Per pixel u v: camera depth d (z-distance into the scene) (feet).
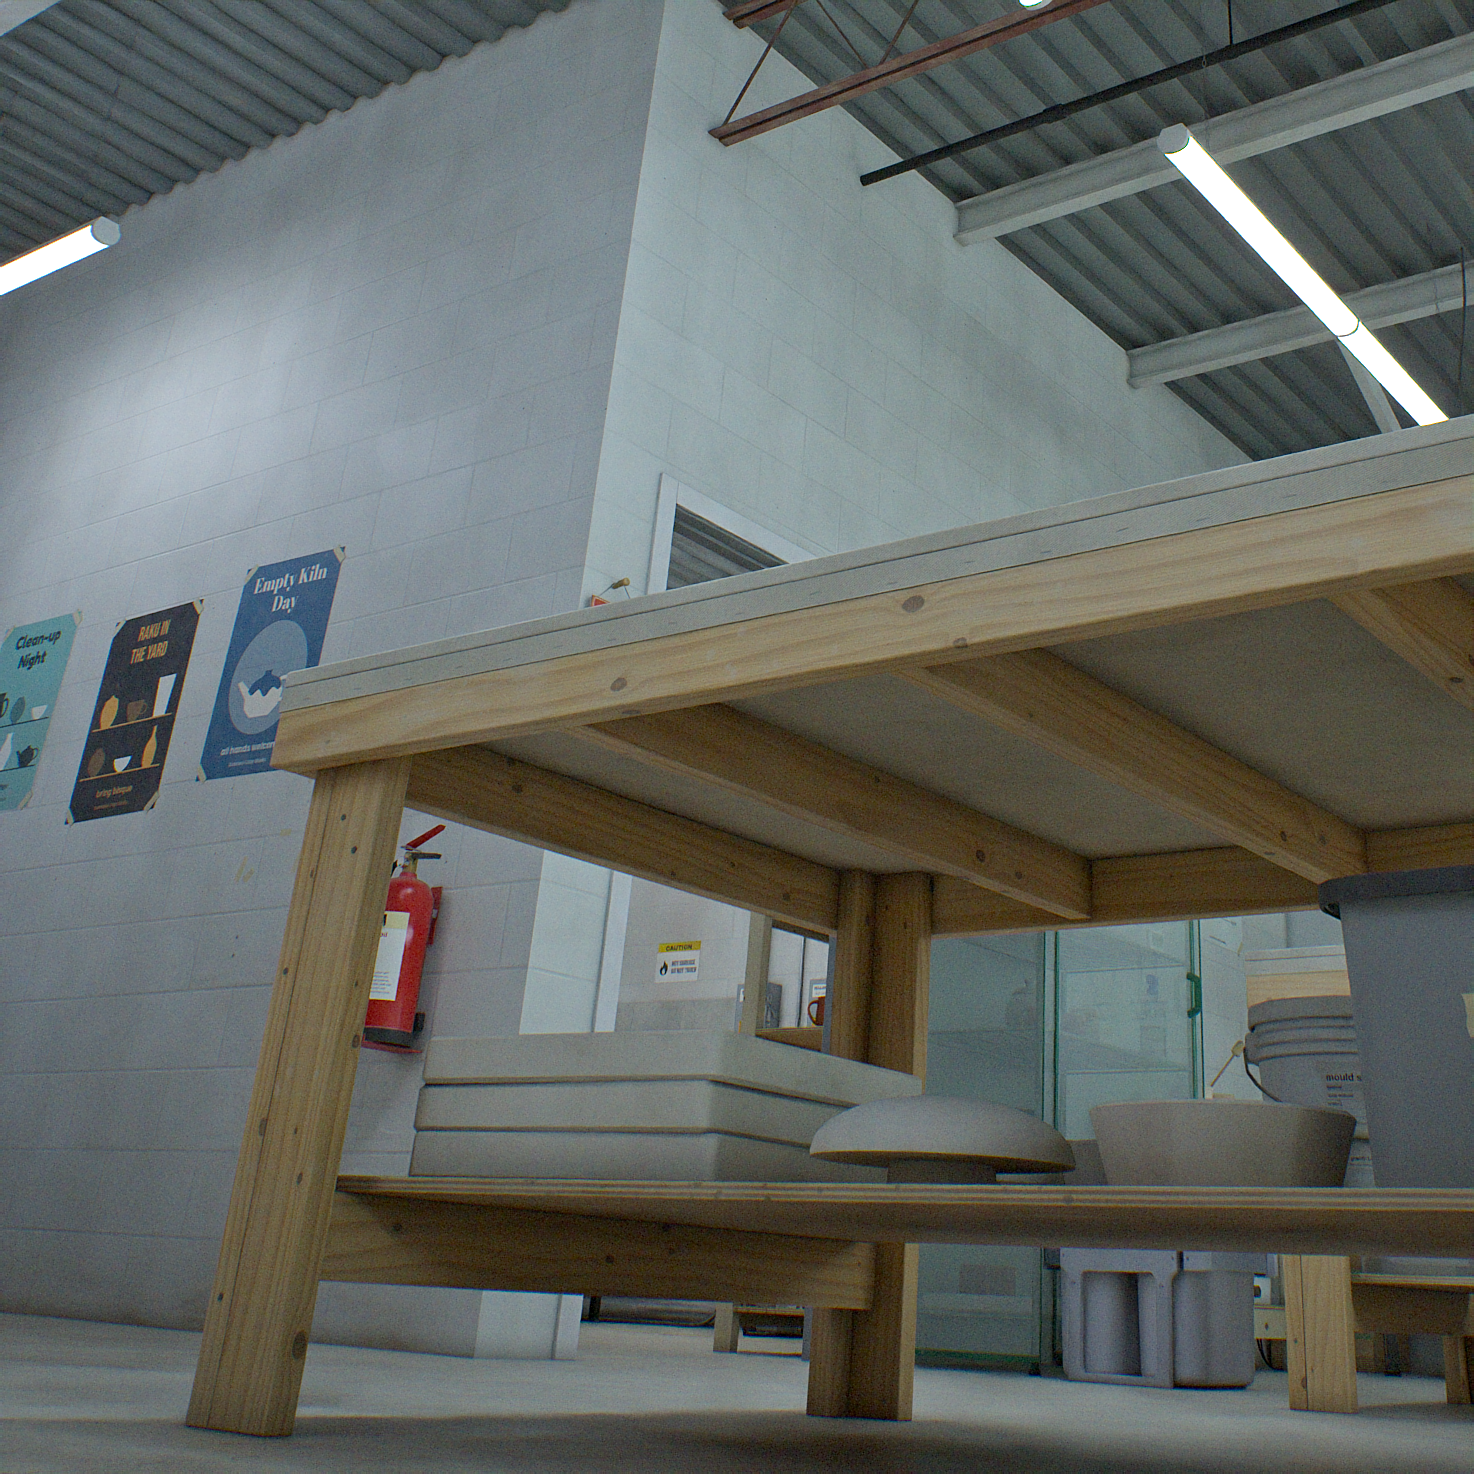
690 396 16.809
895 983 9.268
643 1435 6.669
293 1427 6.118
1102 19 18.951
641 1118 6.004
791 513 17.682
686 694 5.847
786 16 18.360
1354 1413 11.059
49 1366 8.513
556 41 18.869
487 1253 6.794
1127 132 20.592
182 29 19.708
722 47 18.651
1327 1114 5.018
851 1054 9.082
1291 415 26.932
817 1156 5.672
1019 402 22.167
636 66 17.806
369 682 6.812
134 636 18.685
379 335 18.427
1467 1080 4.598
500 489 16.179
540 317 16.943
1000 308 22.350
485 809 7.652
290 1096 6.288
